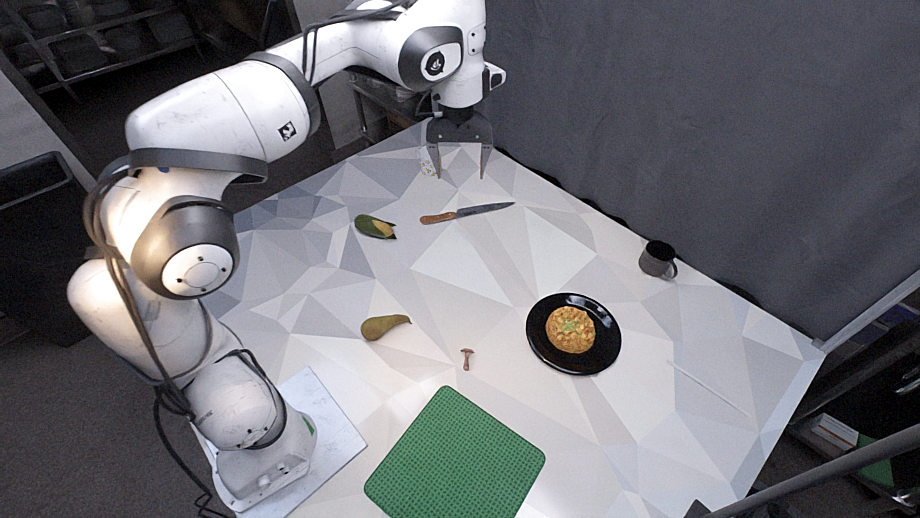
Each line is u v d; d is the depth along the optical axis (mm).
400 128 2777
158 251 423
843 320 1047
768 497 655
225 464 862
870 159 858
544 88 1365
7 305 1733
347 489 909
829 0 771
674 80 1061
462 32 600
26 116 1669
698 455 944
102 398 1851
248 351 716
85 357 1981
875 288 958
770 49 881
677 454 946
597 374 1071
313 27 535
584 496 894
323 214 1463
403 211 1468
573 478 917
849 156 878
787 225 1043
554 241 1367
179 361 565
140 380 1903
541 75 1341
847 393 1597
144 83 3685
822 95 843
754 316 1175
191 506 1577
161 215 428
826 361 1269
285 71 483
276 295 1243
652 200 1274
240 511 869
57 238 1722
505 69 1453
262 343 1141
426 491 902
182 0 3517
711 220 1167
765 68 904
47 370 1941
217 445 630
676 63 1035
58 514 1566
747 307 1194
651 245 1266
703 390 1040
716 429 979
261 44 2500
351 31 609
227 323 1183
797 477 597
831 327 1079
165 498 1595
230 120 446
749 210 1071
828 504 1553
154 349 501
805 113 880
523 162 1620
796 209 1007
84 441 1734
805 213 1000
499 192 1525
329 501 895
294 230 1415
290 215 1462
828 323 1082
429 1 570
